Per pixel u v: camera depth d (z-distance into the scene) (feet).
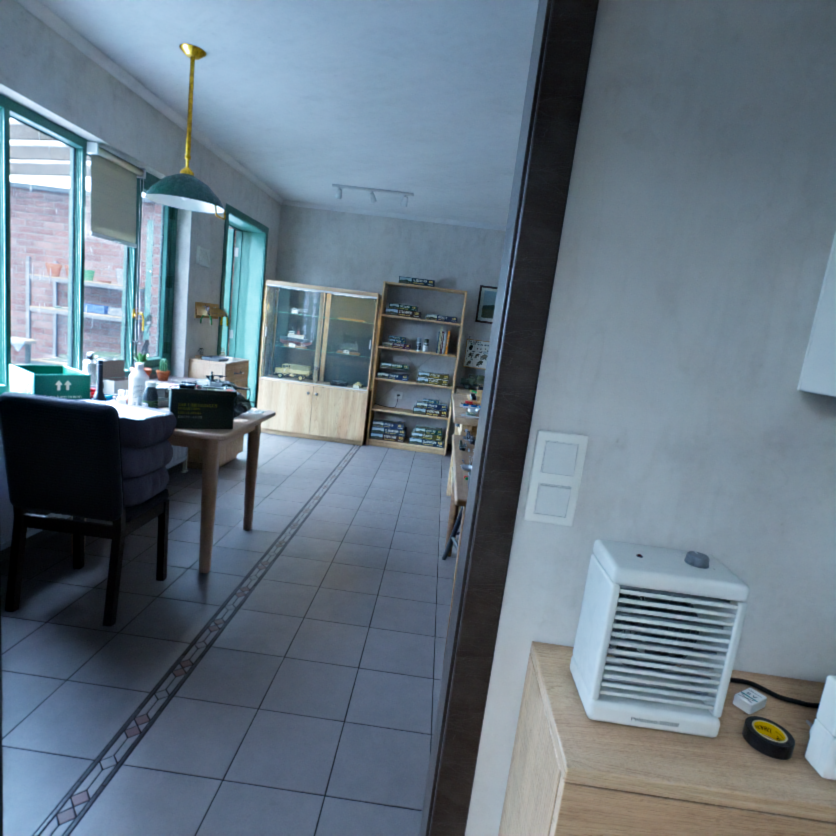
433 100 9.443
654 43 2.540
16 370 8.236
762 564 2.921
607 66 2.566
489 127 10.346
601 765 2.199
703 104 2.571
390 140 11.765
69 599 7.794
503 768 3.210
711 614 2.356
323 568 9.728
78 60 8.852
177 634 7.293
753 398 2.781
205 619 7.717
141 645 6.972
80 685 6.141
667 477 2.872
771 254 2.663
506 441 2.841
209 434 8.345
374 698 6.525
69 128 9.227
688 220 2.658
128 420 7.220
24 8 7.694
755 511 2.876
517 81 8.370
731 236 2.659
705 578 2.349
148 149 11.094
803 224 2.633
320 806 4.999
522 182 2.665
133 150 10.604
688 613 2.585
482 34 7.187
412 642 7.783
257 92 10.048
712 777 2.208
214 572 9.109
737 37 2.517
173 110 11.563
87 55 9.007
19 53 7.708
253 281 18.629
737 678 2.893
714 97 2.563
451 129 10.688
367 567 9.998
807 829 2.154
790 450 2.814
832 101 2.539
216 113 11.430
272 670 6.803
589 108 2.600
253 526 11.209
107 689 6.132
